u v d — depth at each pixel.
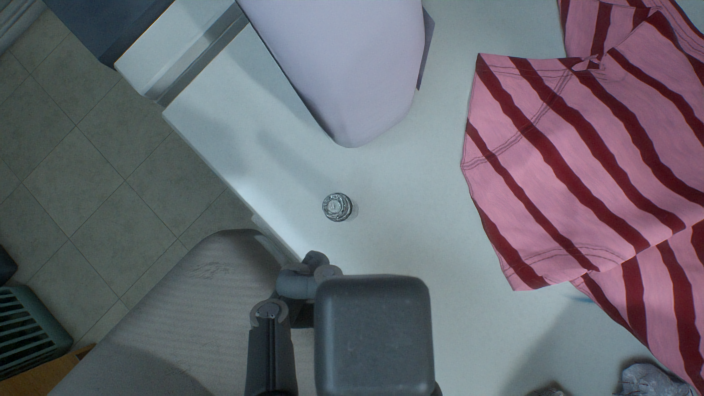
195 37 0.323
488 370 0.275
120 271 1.278
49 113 1.359
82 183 1.321
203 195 1.275
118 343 0.295
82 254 1.297
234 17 0.339
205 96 0.316
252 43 0.316
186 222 1.272
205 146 0.312
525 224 0.280
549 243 0.272
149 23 0.331
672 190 0.263
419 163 0.294
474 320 0.280
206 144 0.312
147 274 1.268
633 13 0.285
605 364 0.268
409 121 0.298
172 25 0.325
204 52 0.344
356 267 0.291
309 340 0.295
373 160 0.298
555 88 0.283
